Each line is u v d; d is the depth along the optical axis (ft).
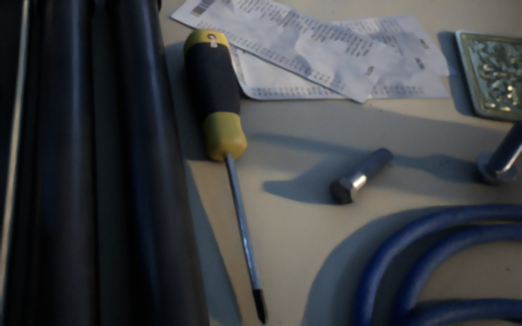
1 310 0.948
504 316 1.056
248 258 1.086
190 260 0.997
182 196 1.086
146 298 0.951
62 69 1.279
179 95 1.409
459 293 1.098
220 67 1.345
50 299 0.933
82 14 1.435
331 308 1.065
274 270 1.108
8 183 1.085
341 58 1.511
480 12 1.666
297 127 1.351
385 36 1.579
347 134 1.343
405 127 1.364
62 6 1.428
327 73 1.471
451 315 1.032
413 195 1.237
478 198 1.240
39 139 1.172
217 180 1.241
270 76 1.460
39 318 0.919
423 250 1.152
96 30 1.566
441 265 1.133
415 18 1.639
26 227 1.152
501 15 1.659
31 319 0.927
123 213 1.178
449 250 1.124
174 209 1.052
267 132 1.338
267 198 1.215
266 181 1.244
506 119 1.381
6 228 1.024
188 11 1.632
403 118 1.383
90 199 1.083
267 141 1.319
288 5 1.668
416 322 0.999
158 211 1.043
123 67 1.314
